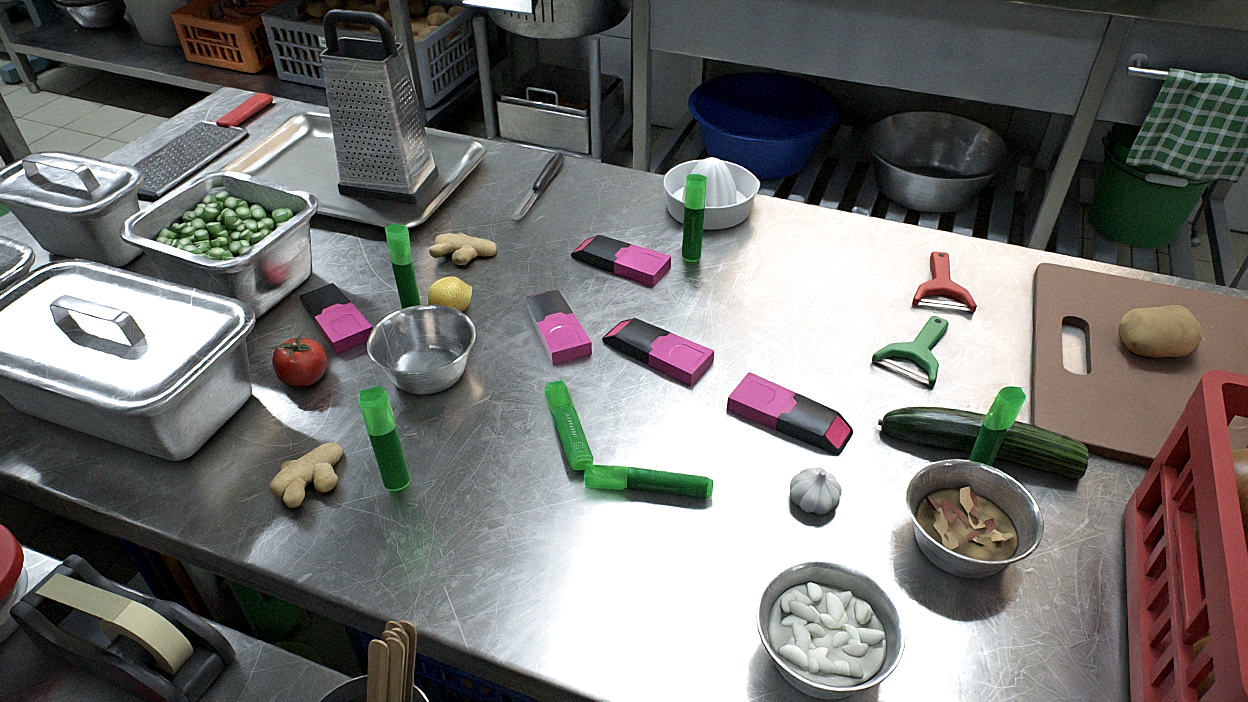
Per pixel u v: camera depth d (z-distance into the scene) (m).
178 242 0.972
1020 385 0.923
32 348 0.819
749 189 1.179
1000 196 2.511
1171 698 0.599
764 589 0.683
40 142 3.083
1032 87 2.016
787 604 0.681
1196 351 0.944
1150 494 0.745
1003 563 0.701
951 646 0.700
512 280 1.061
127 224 0.971
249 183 1.040
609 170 1.255
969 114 2.734
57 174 1.053
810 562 0.702
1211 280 2.483
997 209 2.460
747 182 1.182
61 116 3.228
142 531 0.794
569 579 0.746
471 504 0.806
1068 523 0.790
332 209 1.138
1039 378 0.912
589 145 2.731
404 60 1.116
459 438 0.867
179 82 3.030
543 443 0.862
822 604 0.692
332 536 0.780
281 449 0.857
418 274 1.070
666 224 1.151
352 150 1.156
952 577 0.748
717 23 2.197
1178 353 0.914
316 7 2.976
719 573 0.750
